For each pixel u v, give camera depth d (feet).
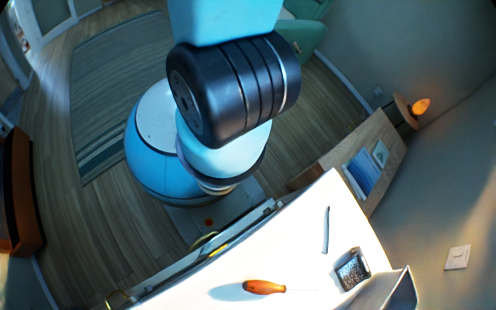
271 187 4.120
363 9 3.690
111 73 4.171
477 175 1.000
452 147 2.000
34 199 2.315
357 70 5.481
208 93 0.464
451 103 2.859
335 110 5.518
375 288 0.867
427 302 0.684
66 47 4.127
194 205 1.960
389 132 3.681
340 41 5.293
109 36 4.715
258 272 0.910
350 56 5.365
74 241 2.586
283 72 0.581
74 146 3.253
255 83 0.531
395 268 1.435
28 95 2.978
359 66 5.310
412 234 1.645
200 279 0.832
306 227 1.058
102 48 4.442
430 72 3.083
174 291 0.774
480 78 1.391
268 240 0.985
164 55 4.787
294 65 0.596
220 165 0.909
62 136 3.208
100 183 3.225
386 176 3.142
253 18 0.437
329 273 0.983
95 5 5.018
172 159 1.501
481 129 1.205
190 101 0.542
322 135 4.988
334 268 1.001
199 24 0.371
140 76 4.344
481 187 0.836
